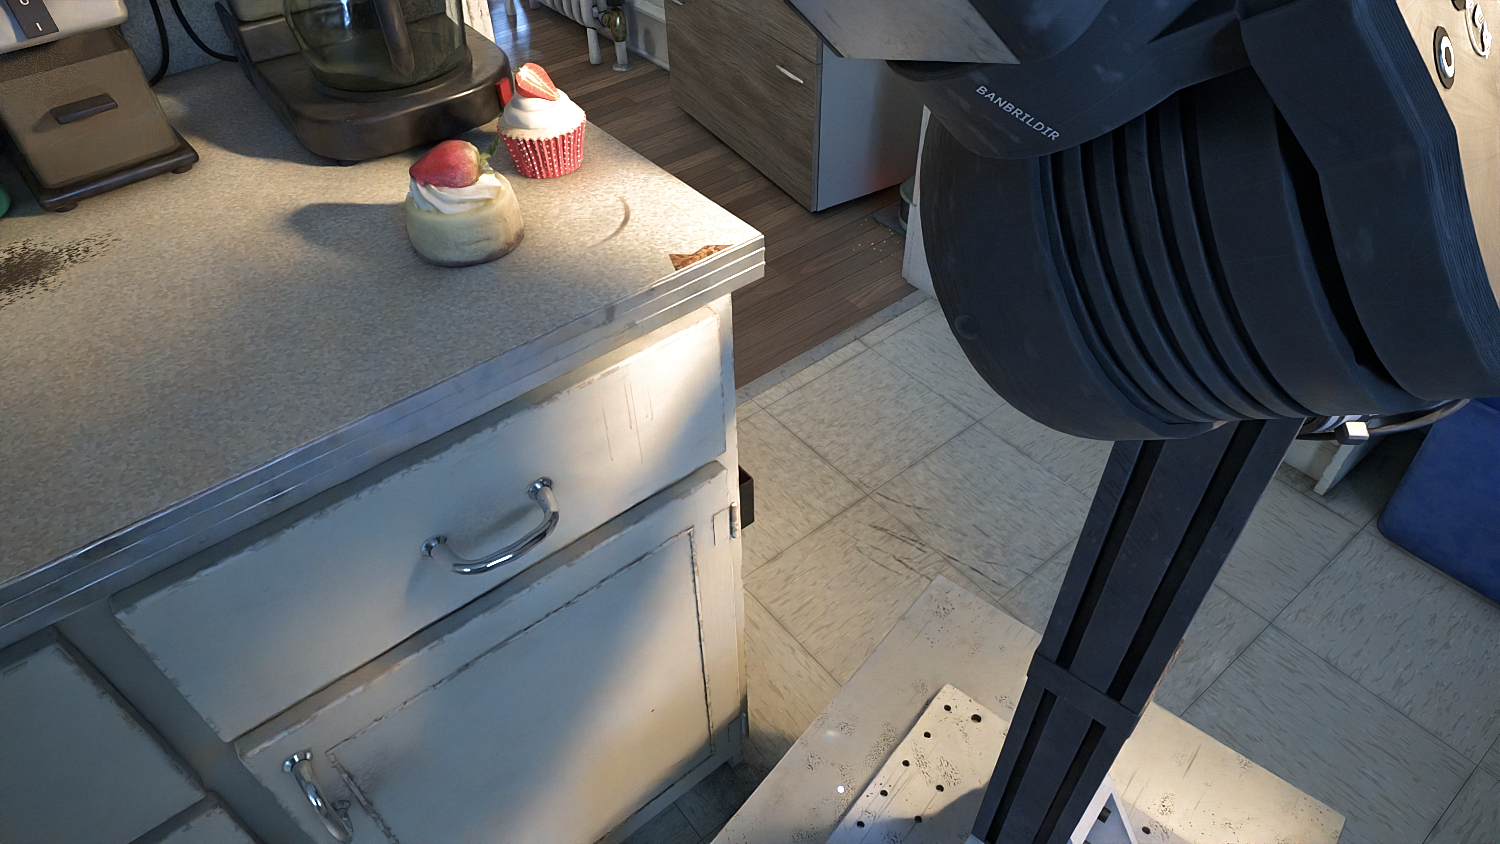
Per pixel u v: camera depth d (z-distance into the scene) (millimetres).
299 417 520
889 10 139
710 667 1005
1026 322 176
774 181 2461
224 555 539
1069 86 136
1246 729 1327
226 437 510
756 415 1839
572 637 805
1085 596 480
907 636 912
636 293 600
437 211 602
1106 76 134
